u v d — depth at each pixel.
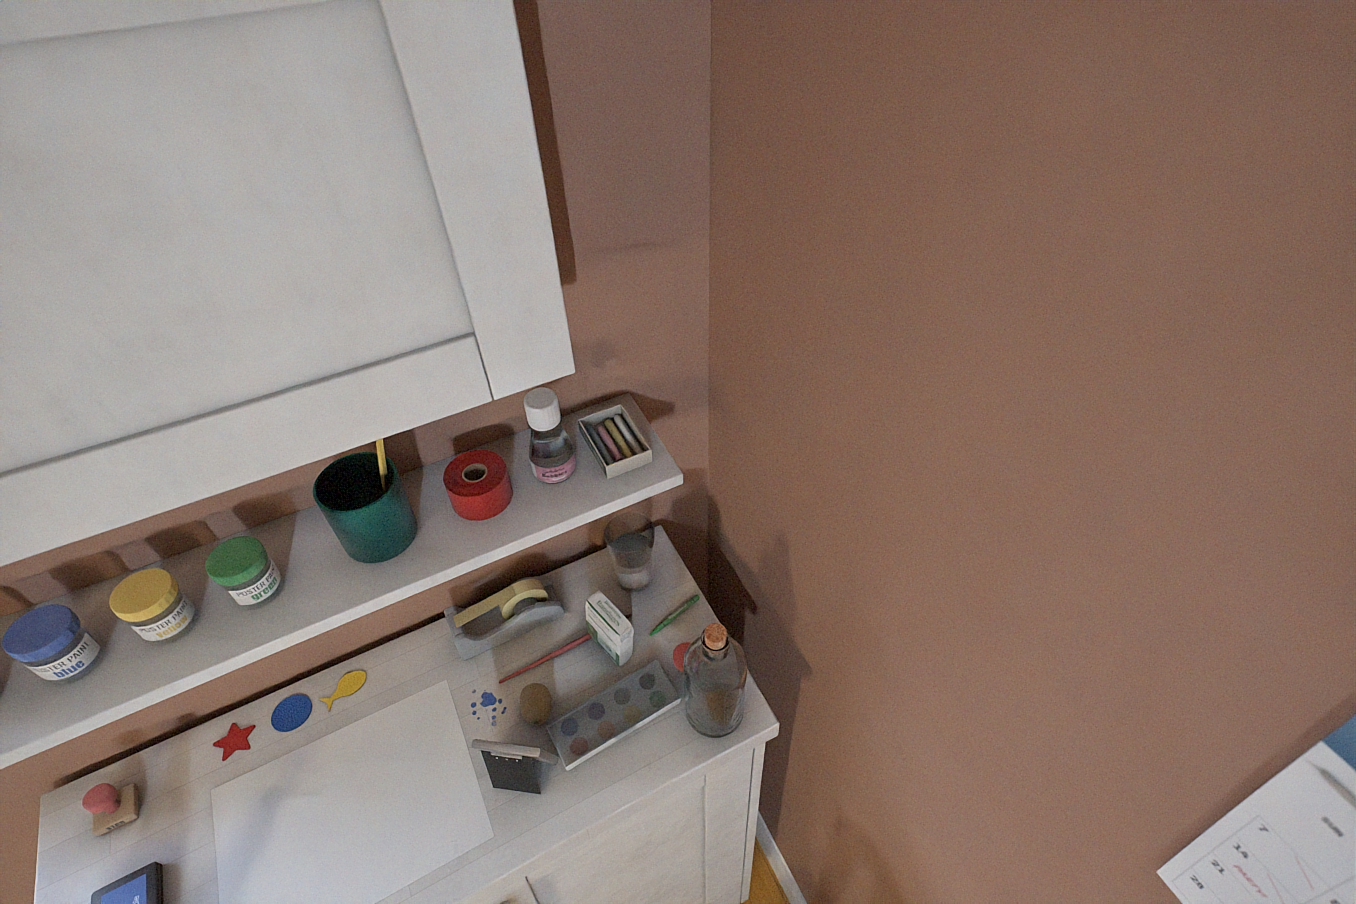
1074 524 0.600
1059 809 0.755
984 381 0.630
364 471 0.931
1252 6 0.390
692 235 0.979
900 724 0.992
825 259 0.772
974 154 0.561
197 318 0.586
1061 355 0.553
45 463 0.605
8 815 1.106
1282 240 0.411
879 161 0.652
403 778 1.070
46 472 0.607
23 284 0.529
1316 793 0.507
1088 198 0.494
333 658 1.193
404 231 0.609
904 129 0.614
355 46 0.519
